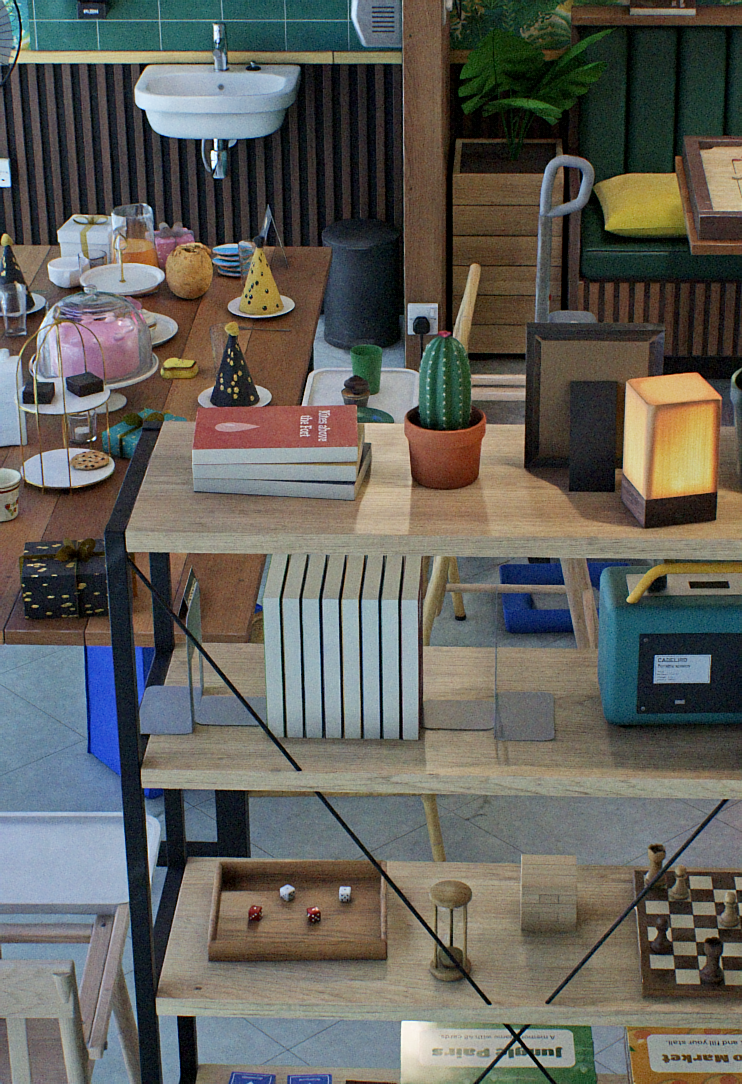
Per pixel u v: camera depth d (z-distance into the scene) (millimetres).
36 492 5019
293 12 7632
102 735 5453
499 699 3151
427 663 3246
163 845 4915
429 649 3281
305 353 5715
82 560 4521
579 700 3149
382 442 3093
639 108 7592
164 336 5809
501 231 7490
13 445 5243
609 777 2975
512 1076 3327
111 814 3889
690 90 7564
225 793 4816
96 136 7870
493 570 6340
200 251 6003
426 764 3009
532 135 7783
